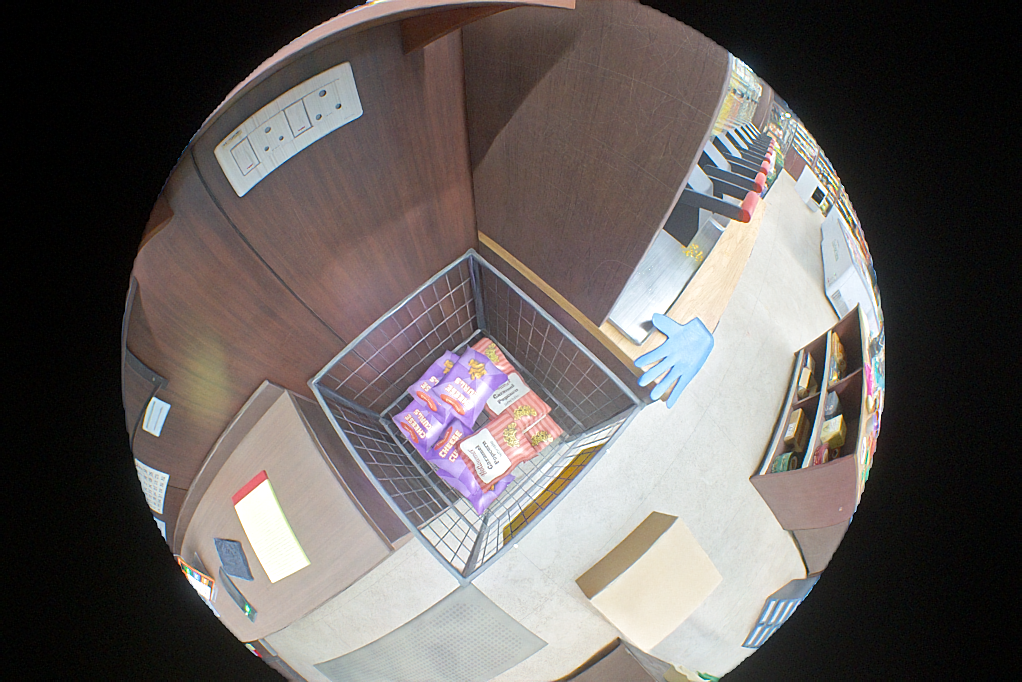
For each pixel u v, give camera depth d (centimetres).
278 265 33.7
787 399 136.7
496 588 109.6
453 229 58.9
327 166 28.9
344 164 30.6
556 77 22.5
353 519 42.3
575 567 113.1
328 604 99.4
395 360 79.9
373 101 25.4
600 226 37.2
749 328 158.9
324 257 40.0
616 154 26.6
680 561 89.7
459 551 116.2
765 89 26.8
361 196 37.0
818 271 194.1
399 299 62.9
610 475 128.8
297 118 17.6
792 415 122.3
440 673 87.2
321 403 53.6
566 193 37.2
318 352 53.6
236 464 43.8
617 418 65.3
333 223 36.8
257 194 23.4
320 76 14.8
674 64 12.2
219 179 16.7
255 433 46.7
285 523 40.0
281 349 44.7
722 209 25.0
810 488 76.3
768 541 106.2
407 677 83.6
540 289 62.5
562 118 27.4
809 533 80.0
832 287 160.6
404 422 87.9
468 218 59.5
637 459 131.2
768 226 207.4
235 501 40.0
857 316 74.8
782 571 92.6
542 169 36.9
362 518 42.6
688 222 31.0
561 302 59.5
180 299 20.9
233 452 44.7
